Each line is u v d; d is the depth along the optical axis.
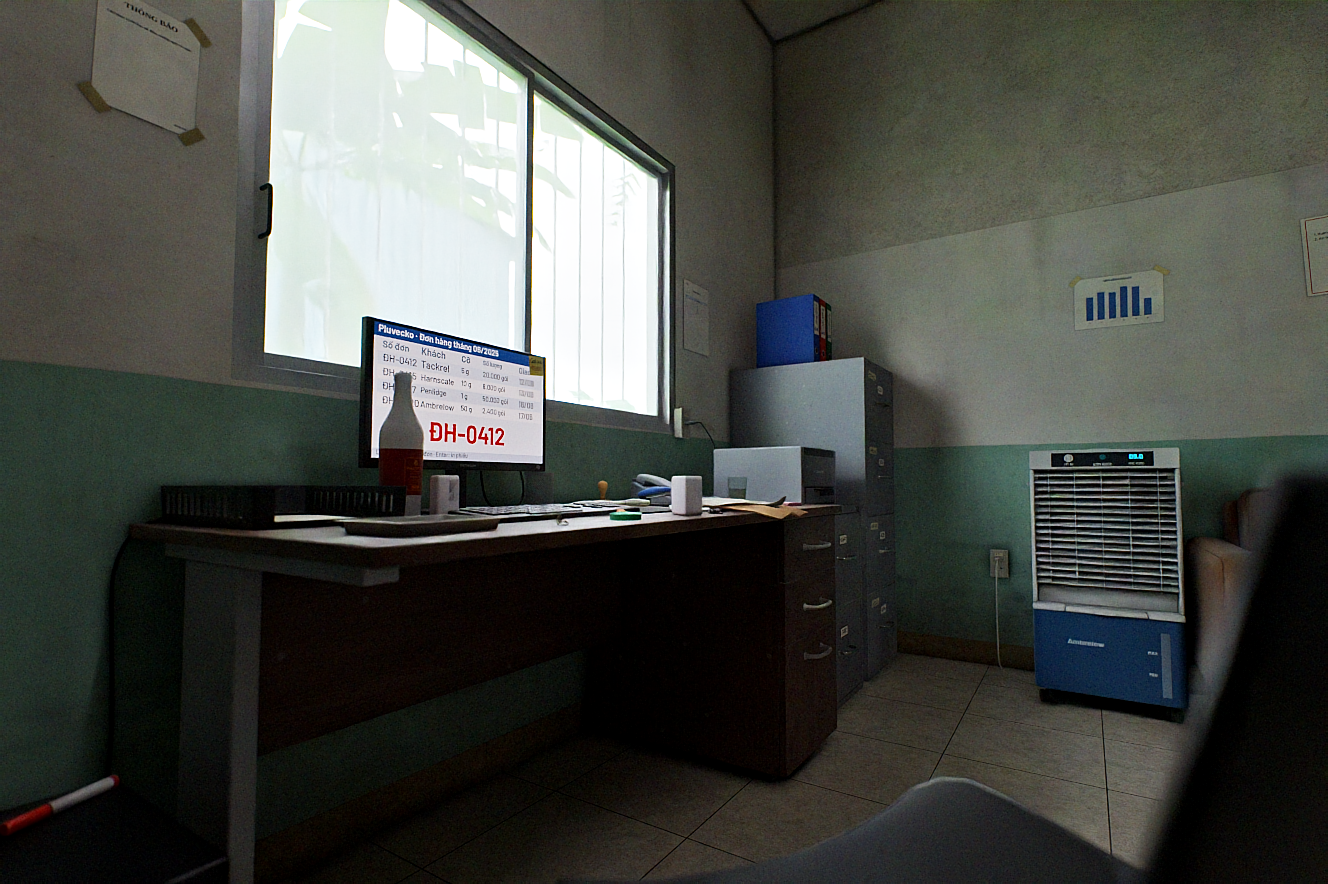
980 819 0.627
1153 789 1.671
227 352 1.228
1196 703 0.161
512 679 1.810
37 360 1.005
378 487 1.190
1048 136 2.767
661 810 1.562
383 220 1.539
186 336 1.173
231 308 1.236
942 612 2.924
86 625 1.044
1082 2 2.718
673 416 2.575
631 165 2.449
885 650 2.796
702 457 2.741
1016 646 2.756
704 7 2.860
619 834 1.456
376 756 1.461
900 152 3.110
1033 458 2.376
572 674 2.020
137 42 1.122
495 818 1.525
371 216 1.513
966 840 0.601
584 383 2.186
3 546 0.967
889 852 0.596
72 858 0.749
